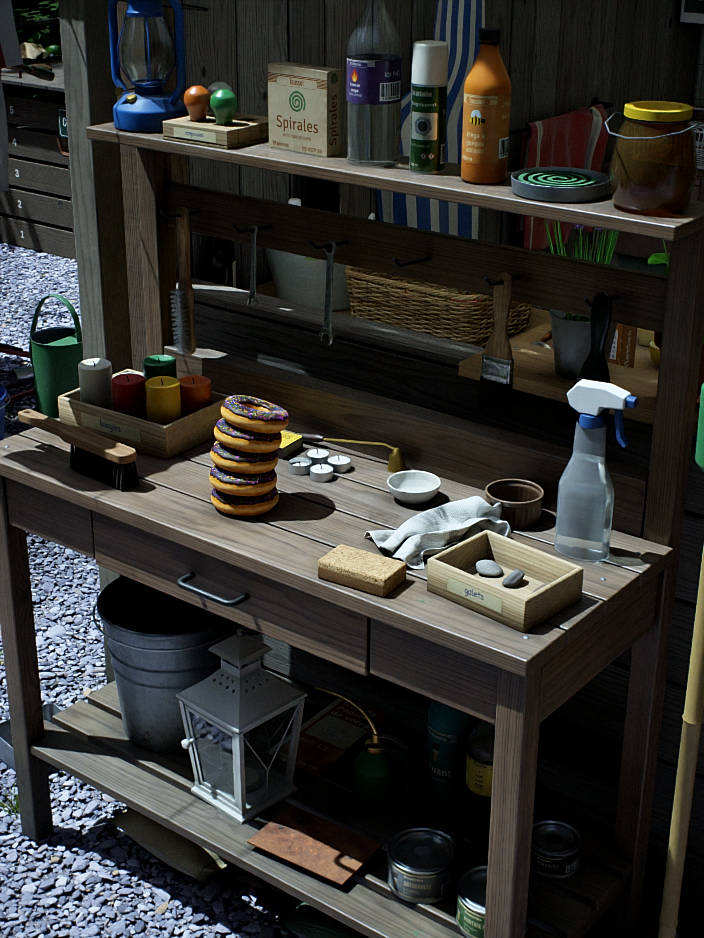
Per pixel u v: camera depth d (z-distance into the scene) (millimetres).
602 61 4024
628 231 1878
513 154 3769
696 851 2450
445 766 2435
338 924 2396
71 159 2678
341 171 2141
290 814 2431
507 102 2017
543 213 1949
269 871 2323
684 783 1932
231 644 2385
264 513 2210
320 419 2472
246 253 3025
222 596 2173
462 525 2103
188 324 2564
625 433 2278
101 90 2614
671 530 2109
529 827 1968
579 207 1928
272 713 2388
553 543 2121
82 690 3251
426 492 2215
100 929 2532
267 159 2223
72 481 2317
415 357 2504
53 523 2386
